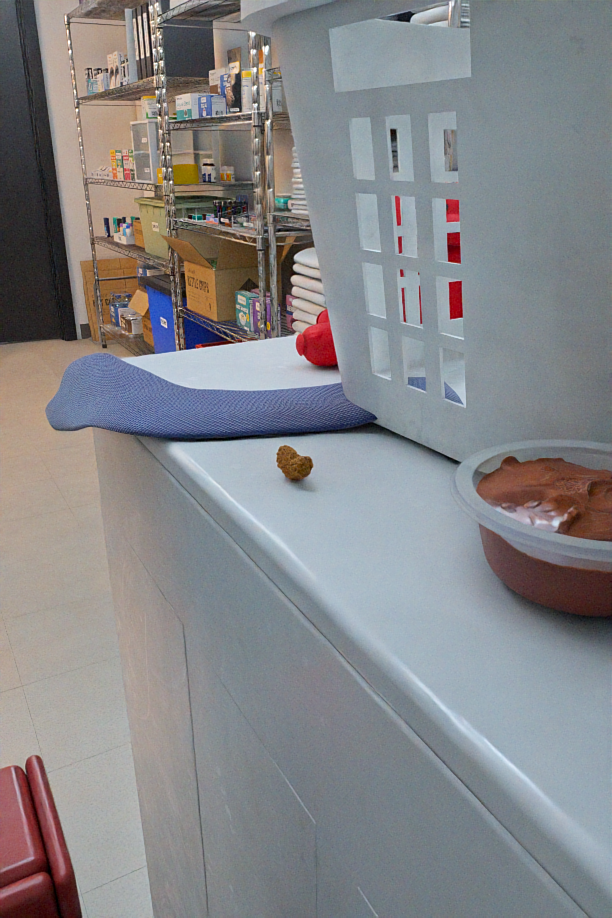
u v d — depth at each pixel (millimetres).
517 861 235
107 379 606
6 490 2789
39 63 4404
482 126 350
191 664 550
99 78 3944
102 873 1300
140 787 869
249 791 478
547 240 346
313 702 357
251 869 509
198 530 470
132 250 3890
